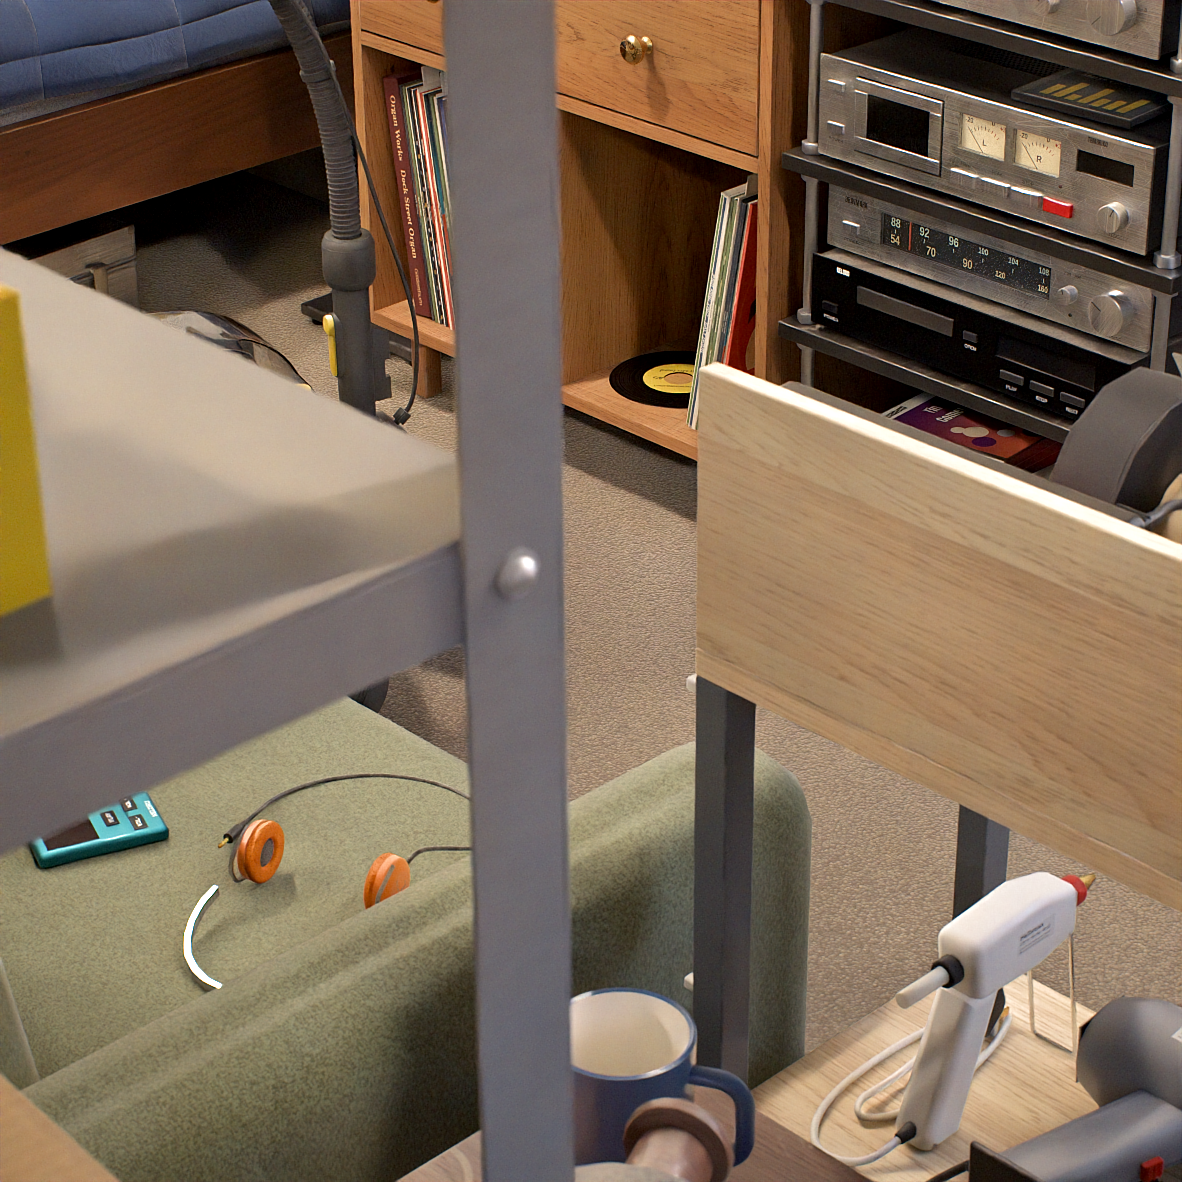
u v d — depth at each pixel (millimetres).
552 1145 815
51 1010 1937
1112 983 2650
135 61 3701
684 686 3142
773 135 3122
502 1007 777
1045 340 2936
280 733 2258
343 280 2982
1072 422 2960
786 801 1882
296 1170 1630
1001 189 2904
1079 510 1359
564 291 3489
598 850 1806
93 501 724
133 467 741
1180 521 1457
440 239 3656
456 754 3020
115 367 798
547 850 767
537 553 723
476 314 679
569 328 3518
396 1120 1679
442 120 3571
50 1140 886
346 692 695
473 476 697
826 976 2664
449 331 3699
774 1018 1930
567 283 3488
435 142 3602
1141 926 2731
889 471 1433
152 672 648
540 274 690
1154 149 2756
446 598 708
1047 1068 1800
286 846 2120
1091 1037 1732
